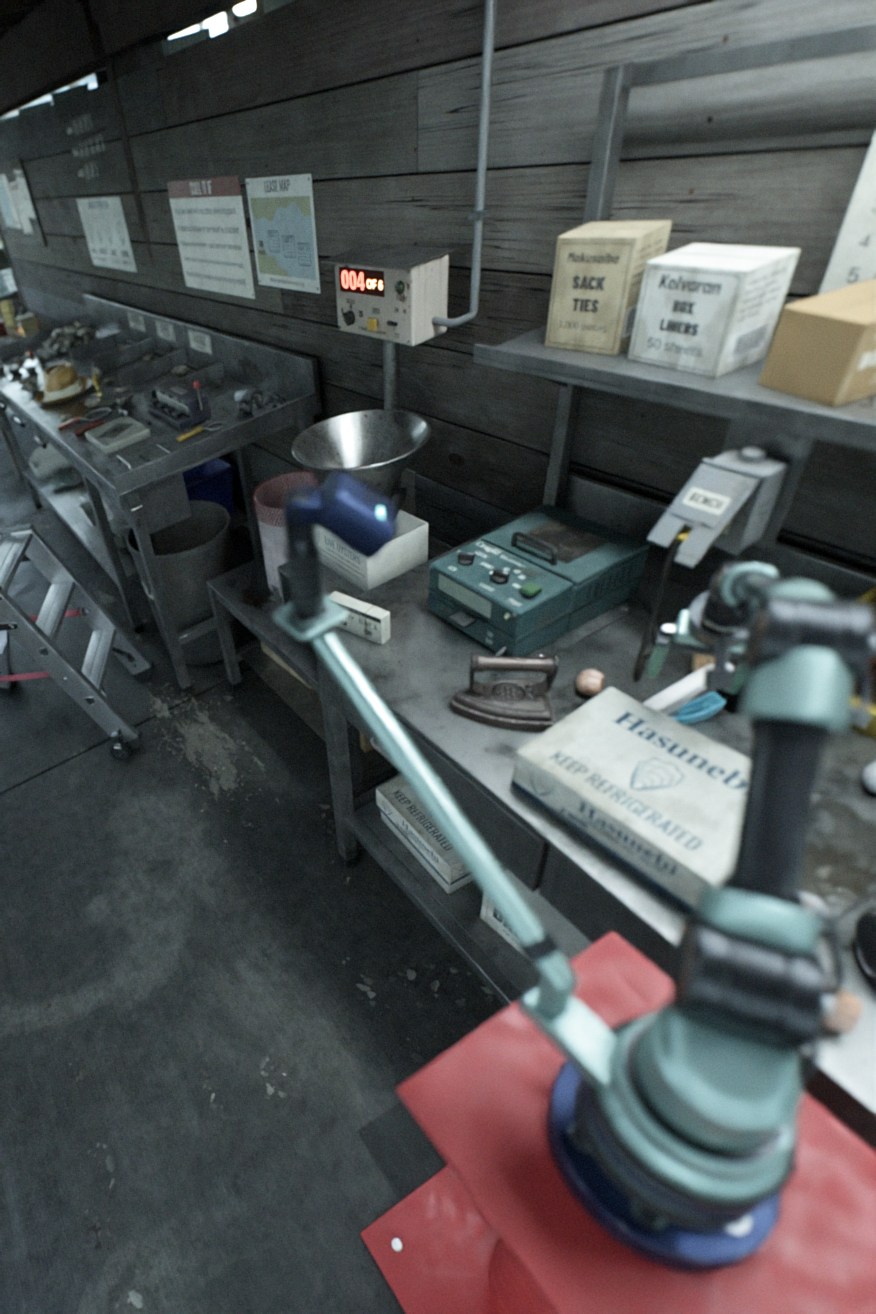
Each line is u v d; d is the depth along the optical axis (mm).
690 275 940
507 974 1418
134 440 2381
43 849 2267
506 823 1041
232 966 1815
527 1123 692
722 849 805
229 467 2968
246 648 2555
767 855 477
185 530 2789
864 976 742
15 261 5099
